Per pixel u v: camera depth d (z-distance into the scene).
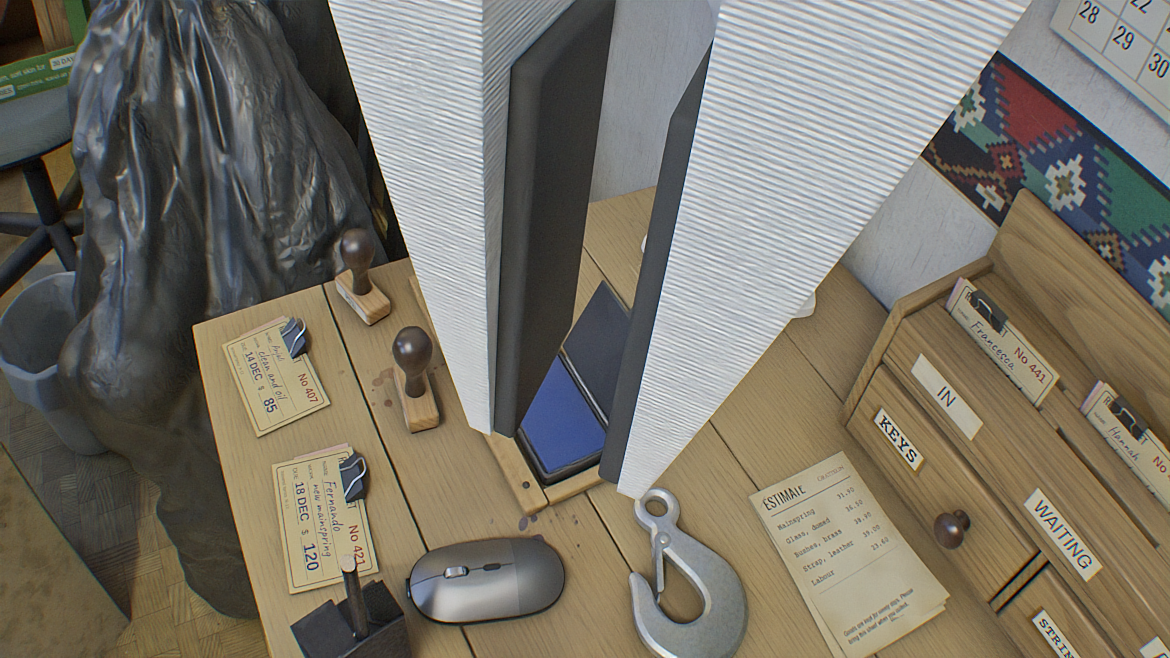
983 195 0.620
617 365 0.604
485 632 0.491
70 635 0.994
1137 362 0.496
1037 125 0.552
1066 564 0.453
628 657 0.490
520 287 0.052
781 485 0.595
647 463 0.057
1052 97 0.532
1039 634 0.475
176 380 0.800
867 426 0.607
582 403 0.616
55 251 1.696
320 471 0.556
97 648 1.065
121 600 1.161
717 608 0.503
